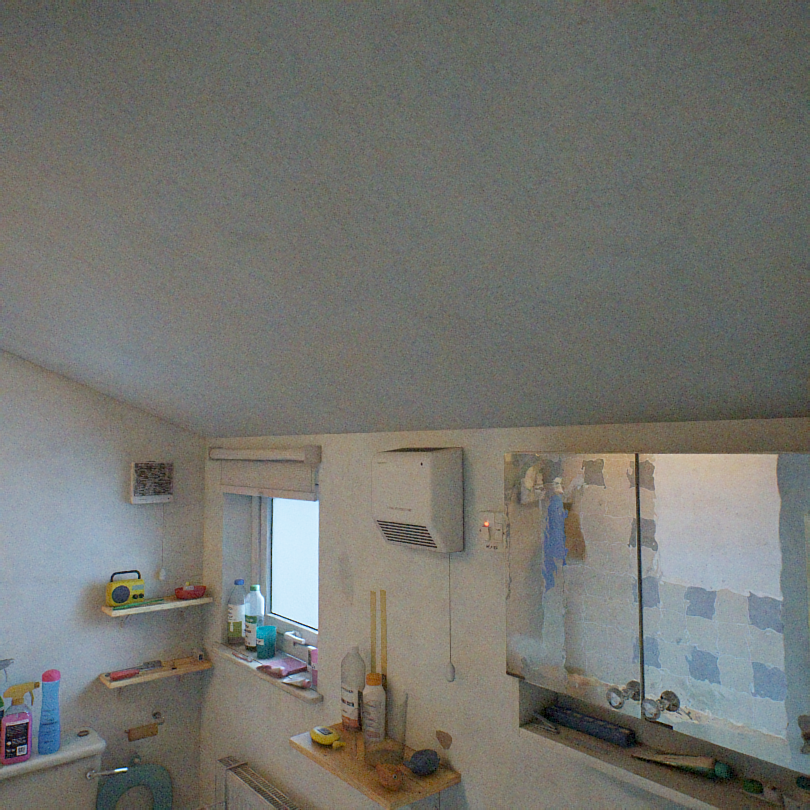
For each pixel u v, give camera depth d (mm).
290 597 2587
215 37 694
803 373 963
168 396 2328
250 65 717
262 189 935
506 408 1453
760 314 862
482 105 673
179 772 2732
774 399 1060
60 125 936
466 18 586
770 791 1053
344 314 1246
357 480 2017
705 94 586
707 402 1140
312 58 682
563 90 626
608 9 539
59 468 2520
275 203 959
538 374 1239
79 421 2571
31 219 1266
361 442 2010
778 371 978
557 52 590
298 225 997
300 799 2187
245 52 702
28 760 2231
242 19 661
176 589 2702
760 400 1077
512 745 1521
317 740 1791
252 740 2450
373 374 1503
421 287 1062
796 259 746
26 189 1154
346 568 2043
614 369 1128
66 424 2543
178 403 2385
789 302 821
